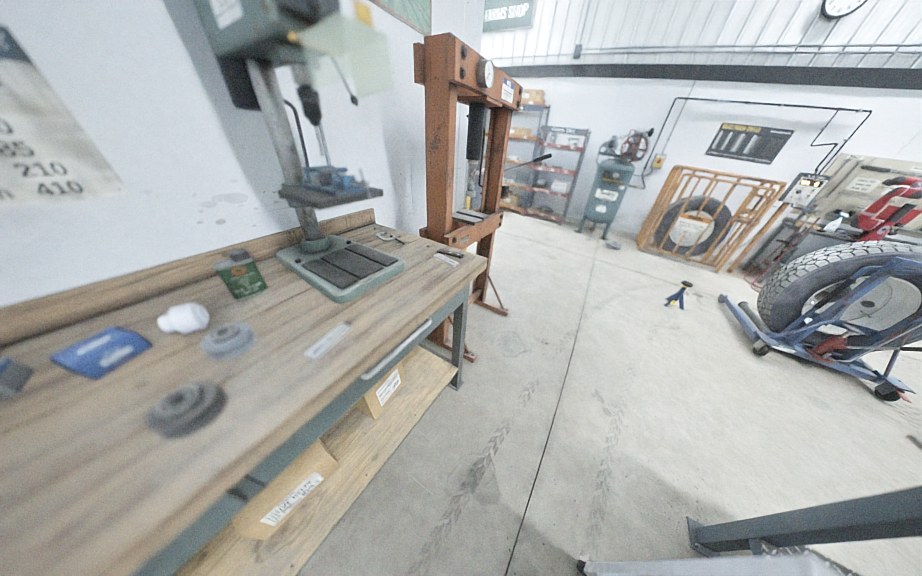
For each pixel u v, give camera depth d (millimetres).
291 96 695
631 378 1538
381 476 978
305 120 757
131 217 507
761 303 1938
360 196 561
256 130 655
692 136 3204
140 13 414
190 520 264
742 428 1260
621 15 2946
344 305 599
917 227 2433
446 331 1597
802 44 2299
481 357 1614
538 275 2677
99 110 418
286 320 533
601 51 3251
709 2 2500
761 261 3448
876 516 456
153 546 235
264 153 695
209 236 652
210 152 587
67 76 375
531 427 1224
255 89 499
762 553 628
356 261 717
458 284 755
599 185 3641
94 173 438
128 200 494
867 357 1899
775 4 2266
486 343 1729
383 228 1097
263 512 585
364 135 969
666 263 3422
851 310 1698
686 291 2699
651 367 1632
